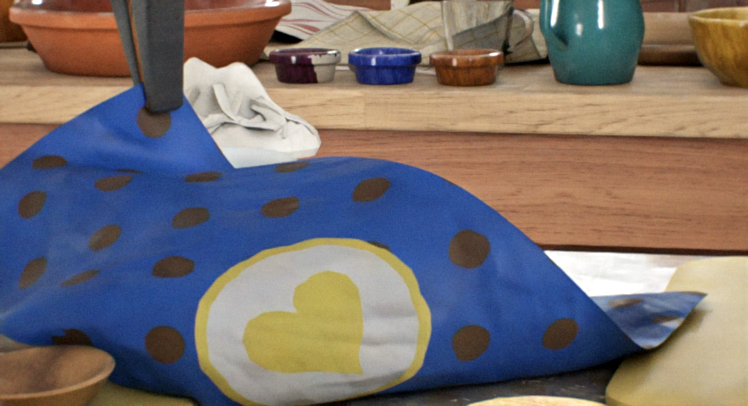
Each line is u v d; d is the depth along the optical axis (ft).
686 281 2.774
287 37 10.087
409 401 2.274
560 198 8.133
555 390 2.308
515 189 8.171
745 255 14.457
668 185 8.021
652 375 2.303
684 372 2.313
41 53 8.842
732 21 7.861
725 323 2.537
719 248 8.010
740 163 7.941
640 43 8.167
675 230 8.041
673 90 7.961
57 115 8.433
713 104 7.781
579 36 8.058
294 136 2.800
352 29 9.961
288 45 9.826
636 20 8.109
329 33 9.877
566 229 8.146
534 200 8.160
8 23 9.929
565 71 8.149
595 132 7.909
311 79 8.323
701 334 2.484
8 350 2.521
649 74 8.481
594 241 8.126
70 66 8.711
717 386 2.253
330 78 8.378
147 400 2.233
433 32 9.668
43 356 2.218
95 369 2.186
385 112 8.095
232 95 2.829
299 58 8.279
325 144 8.333
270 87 8.234
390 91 8.086
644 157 8.028
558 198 8.135
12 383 2.062
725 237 7.998
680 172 8.003
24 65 9.179
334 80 8.429
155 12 2.472
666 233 8.052
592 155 8.076
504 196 8.187
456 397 2.287
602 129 7.898
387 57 8.200
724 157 7.952
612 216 8.093
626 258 3.005
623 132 7.882
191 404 2.235
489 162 8.181
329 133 8.322
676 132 7.832
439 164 8.231
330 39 9.840
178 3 2.482
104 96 8.371
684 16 8.917
